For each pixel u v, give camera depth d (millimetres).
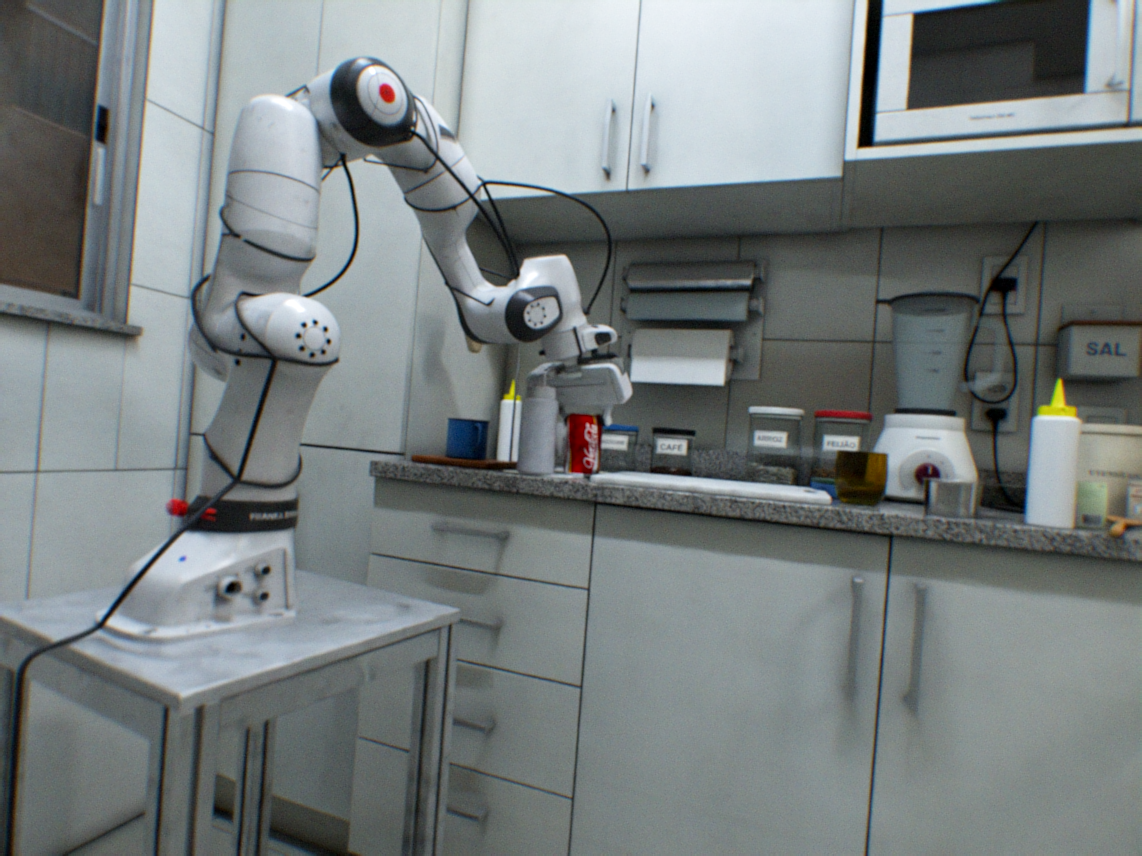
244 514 781
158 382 1523
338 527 1425
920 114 1094
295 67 1513
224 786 1600
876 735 971
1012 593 908
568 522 1149
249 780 1052
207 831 602
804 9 1225
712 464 1566
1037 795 890
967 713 923
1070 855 874
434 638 872
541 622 1161
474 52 1480
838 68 1200
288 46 1523
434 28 1382
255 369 756
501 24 1457
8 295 1306
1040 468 917
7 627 726
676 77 1310
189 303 1583
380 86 818
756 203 1358
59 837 1380
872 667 969
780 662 1016
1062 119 1021
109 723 1467
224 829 1525
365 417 1409
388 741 1268
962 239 1411
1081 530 898
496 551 1197
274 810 1542
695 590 1066
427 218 1006
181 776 577
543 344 1197
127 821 1522
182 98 1527
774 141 1237
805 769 997
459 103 1489
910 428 1211
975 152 1059
